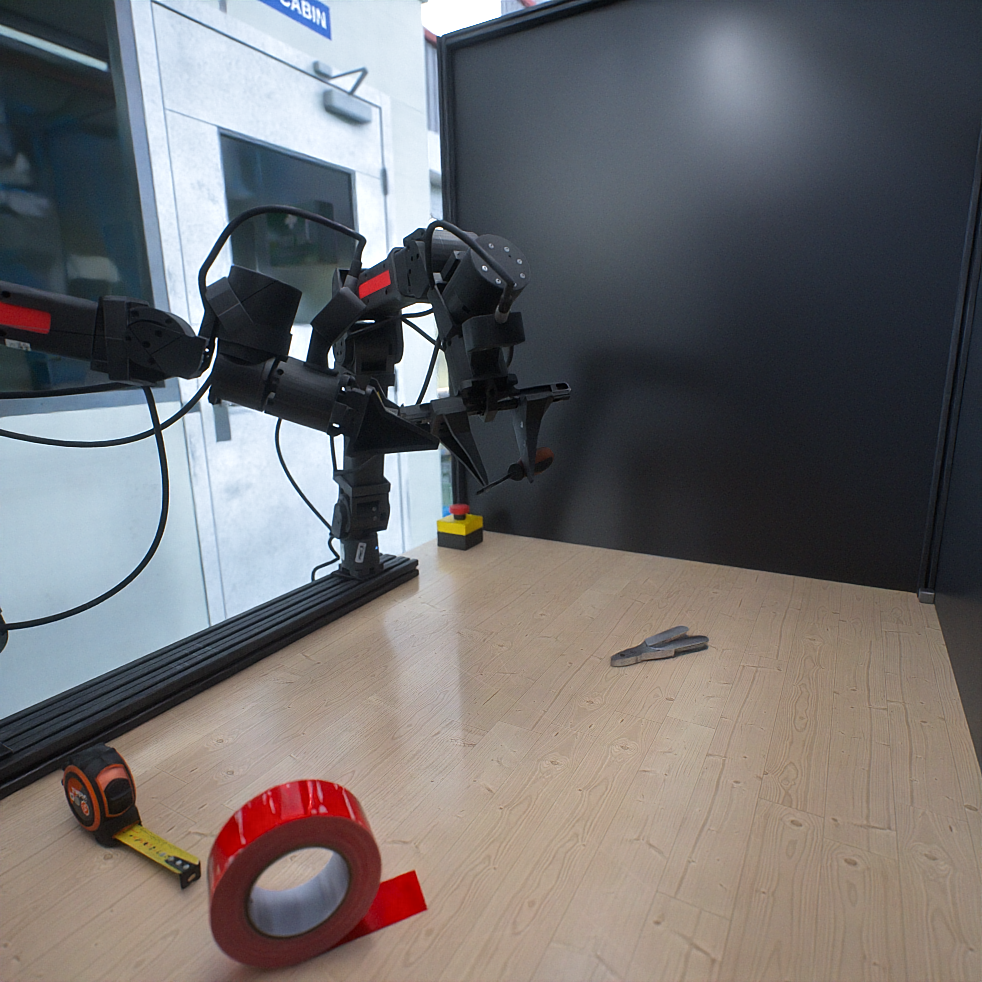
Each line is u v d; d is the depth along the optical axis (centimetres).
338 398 57.3
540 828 52.0
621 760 60.3
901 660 77.9
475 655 81.3
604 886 46.3
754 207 98.4
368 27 226.5
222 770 60.0
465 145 120.1
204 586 190.1
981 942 41.4
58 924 44.1
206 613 191.4
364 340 84.7
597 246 111.6
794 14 90.9
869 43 87.4
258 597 207.9
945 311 89.3
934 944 41.4
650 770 58.8
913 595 97.4
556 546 124.6
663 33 99.7
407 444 56.3
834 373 97.5
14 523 145.1
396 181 247.2
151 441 171.4
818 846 49.6
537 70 110.6
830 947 41.3
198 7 170.9
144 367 52.3
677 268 105.7
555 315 118.1
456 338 61.1
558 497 125.4
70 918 44.6
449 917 44.1
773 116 94.7
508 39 112.0
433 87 737.9
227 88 181.0
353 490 93.4
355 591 95.8
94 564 161.4
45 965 41.2
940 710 67.3
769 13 92.4
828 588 100.8
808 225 95.3
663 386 110.8
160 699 69.8
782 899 44.9
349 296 54.9
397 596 101.1
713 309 104.3
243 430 196.7
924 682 72.8
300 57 201.5
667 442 112.5
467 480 135.4
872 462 97.4
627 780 57.5
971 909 43.9
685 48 98.6
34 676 151.8
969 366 85.6
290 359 56.4
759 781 57.0
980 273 84.8
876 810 53.2
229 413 191.7
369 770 59.6
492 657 80.7
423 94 256.4
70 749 61.6
